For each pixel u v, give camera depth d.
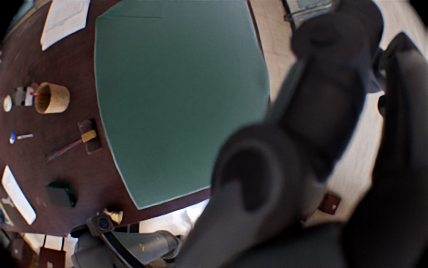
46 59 0.138
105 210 0.339
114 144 0.343
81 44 0.207
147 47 0.319
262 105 0.548
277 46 1.429
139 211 0.416
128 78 0.321
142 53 0.318
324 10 0.826
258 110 0.545
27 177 0.147
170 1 0.291
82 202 0.305
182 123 0.426
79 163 0.291
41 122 0.186
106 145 0.331
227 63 0.443
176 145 0.432
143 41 0.307
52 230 0.206
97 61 0.258
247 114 0.525
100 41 0.240
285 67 1.555
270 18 1.290
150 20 0.291
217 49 0.415
